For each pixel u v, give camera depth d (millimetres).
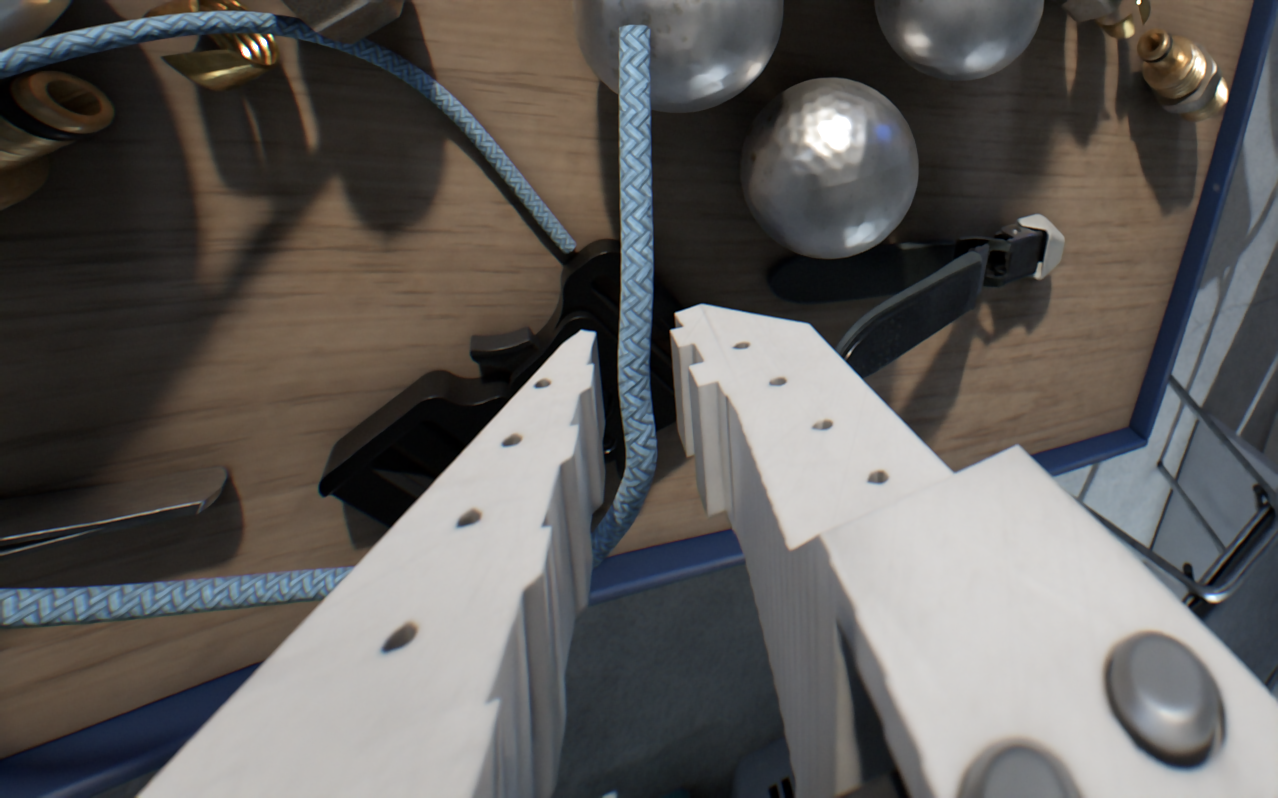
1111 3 206
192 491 124
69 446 118
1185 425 1861
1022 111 228
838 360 81
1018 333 248
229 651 136
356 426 140
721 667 1174
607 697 1061
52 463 117
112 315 117
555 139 154
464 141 143
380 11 116
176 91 116
